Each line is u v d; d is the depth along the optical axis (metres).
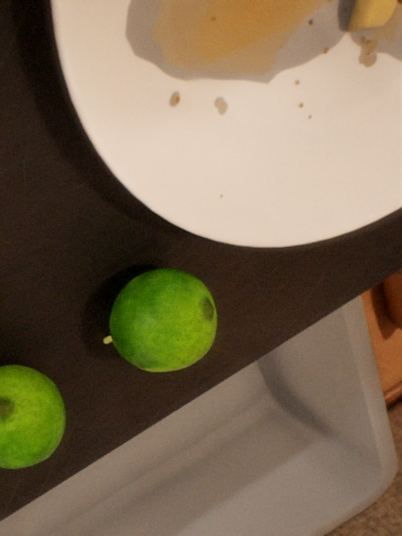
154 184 0.341
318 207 0.381
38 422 0.358
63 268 0.373
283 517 0.863
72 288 0.381
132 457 0.901
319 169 0.376
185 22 0.326
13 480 0.429
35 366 0.396
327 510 0.853
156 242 0.384
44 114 0.332
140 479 0.923
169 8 0.320
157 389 0.433
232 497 0.891
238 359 0.443
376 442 0.808
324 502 0.859
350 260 0.435
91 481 0.897
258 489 0.888
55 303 0.382
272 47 0.345
